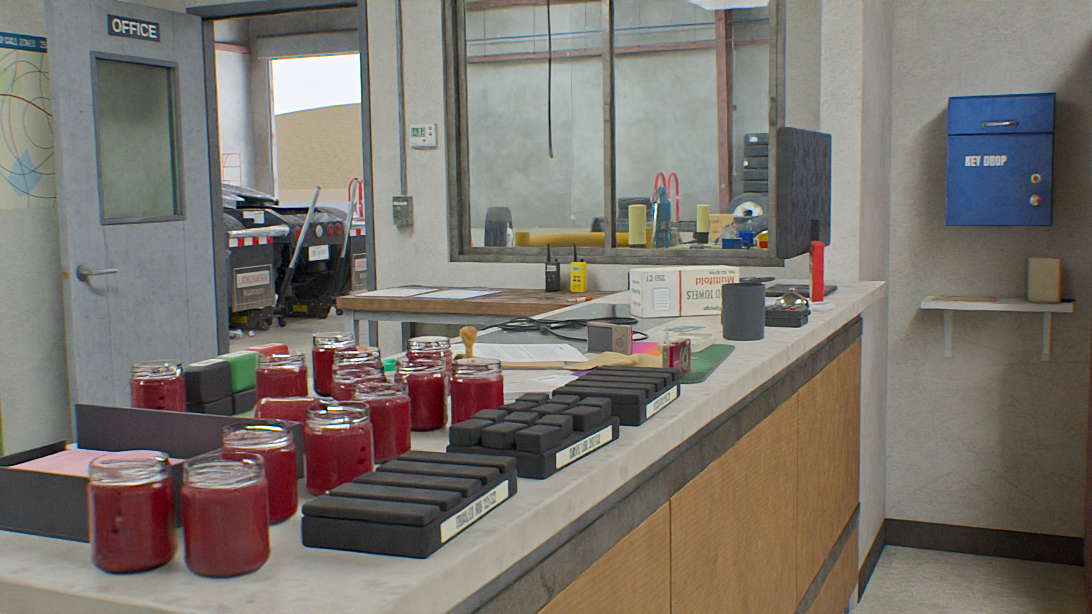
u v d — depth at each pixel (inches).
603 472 49.13
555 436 47.39
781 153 108.18
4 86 177.63
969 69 151.08
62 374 189.88
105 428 51.86
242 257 391.39
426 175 185.75
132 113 202.55
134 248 185.90
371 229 190.62
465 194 186.09
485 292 173.31
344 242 444.64
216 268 207.38
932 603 139.78
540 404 54.05
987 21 149.57
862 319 132.72
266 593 34.29
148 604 33.70
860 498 139.73
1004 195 143.58
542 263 180.06
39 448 51.51
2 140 177.58
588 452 50.63
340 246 456.77
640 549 61.89
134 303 186.23
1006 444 154.29
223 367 59.12
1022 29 148.00
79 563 37.32
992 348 153.69
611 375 62.15
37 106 183.49
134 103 202.92
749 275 166.01
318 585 34.90
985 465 155.67
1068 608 137.46
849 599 130.20
